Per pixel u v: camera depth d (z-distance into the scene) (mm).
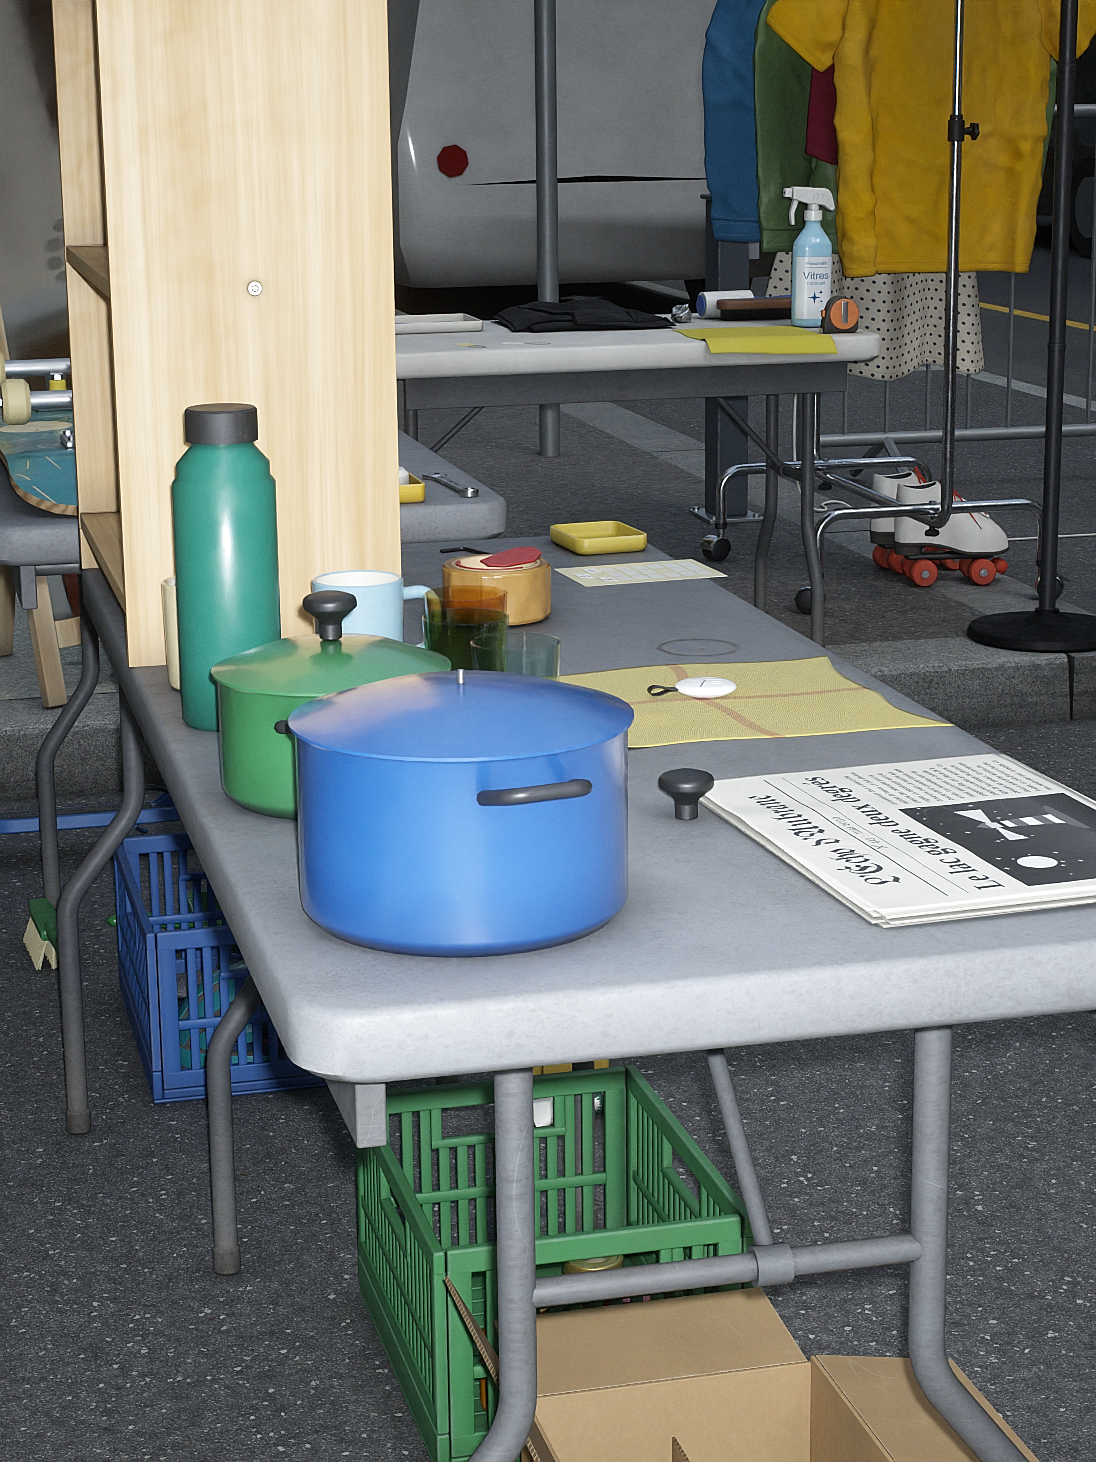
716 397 5235
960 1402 1822
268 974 1579
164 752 2089
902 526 5861
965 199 5494
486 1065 1512
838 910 1651
